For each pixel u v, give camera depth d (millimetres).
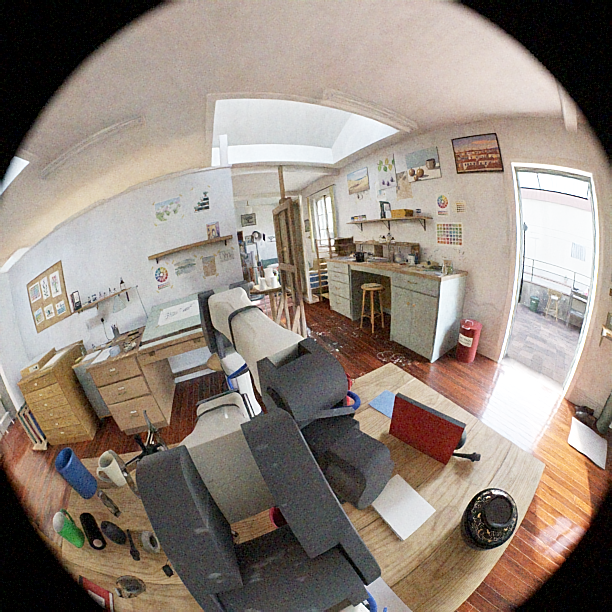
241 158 2597
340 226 4170
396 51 547
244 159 2623
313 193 4584
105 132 625
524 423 1000
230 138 2329
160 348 1383
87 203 1517
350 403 725
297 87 1082
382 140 2182
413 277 2055
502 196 1291
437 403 639
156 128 1048
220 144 1703
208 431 116
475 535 182
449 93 844
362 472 143
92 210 1199
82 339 1484
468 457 402
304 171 3331
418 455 478
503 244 1483
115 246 1496
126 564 135
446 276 1770
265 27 370
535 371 1436
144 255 1703
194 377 2308
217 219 1970
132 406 1327
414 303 2133
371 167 2864
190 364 2267
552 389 1104
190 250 1938
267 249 7181
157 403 1451
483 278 1835
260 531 336
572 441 530
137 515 291
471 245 1867
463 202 1762
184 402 1884
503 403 1283
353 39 503
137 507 315
